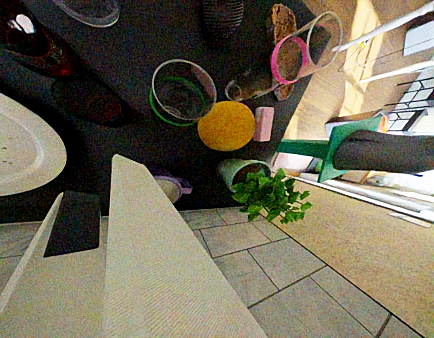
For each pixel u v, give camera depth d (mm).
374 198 1359
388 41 1546
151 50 186
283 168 1854
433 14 1475
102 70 176
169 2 172
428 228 565
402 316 183
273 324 145
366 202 849
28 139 174
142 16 169
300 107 1475
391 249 349
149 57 188
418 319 183
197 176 311
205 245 240
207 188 340
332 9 1125
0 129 161
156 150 249
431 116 1820
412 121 1871
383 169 449
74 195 54
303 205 200
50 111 175
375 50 1530
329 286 203
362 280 232
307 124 1642
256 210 157
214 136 224
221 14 159
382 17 1362
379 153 431
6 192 180
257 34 228
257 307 158
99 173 229
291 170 1951
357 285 220
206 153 293
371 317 170
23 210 211
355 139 486
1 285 137
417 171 394
